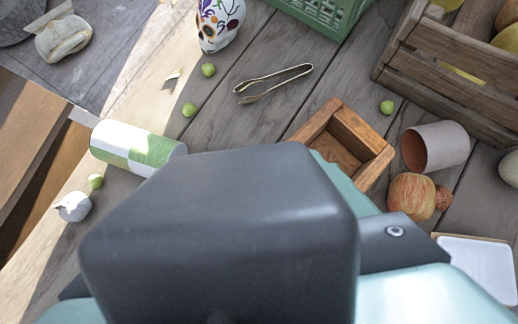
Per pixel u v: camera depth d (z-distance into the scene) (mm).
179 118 474
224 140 458
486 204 402
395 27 448
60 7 1446
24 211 1115
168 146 390
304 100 464
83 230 446
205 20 411
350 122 364
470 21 460
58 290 428
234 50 493
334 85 464
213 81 483
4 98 916
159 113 479
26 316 423
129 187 455
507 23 418
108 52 1441
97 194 458
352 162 416
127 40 1447
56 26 1375
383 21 484
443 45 305
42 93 907
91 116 1027
